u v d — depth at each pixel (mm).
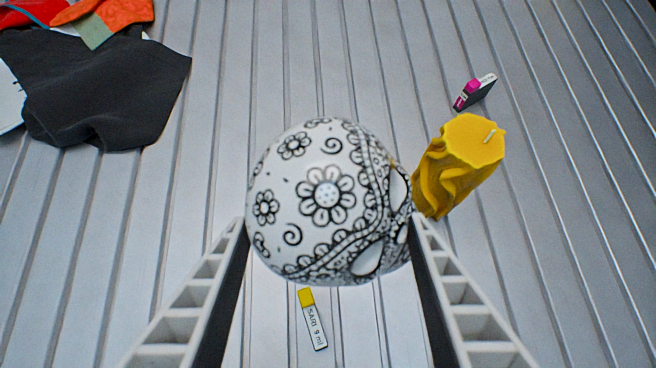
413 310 385
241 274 143
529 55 569
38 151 448
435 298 114
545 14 616
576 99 532
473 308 108
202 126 477
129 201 432
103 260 392
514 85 539
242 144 468
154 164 448
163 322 109
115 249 398
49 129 417
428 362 364
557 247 426
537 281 418
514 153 483
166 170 445
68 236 402
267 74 524
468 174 319
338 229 122
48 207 427
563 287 404
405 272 403
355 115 513
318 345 325
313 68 534
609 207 453
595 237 434
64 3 551
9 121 457
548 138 497
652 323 392
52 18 537
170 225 426
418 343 371
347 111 501
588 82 549
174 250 401
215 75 518
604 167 487
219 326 116
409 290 394
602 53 580
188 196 431
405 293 393
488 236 434
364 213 125
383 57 551
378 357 363
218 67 526
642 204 458
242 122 484
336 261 128
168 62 515
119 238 405
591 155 488
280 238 125
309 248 123
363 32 574
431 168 352
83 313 367
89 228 408
